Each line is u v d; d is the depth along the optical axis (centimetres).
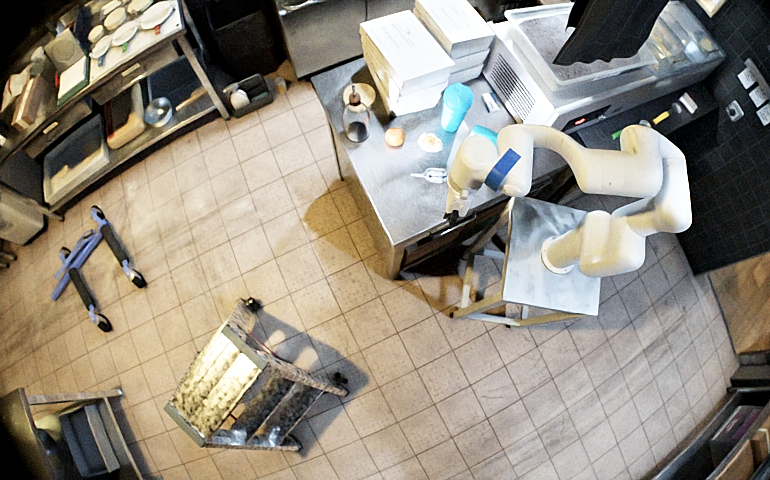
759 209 146.5
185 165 218.3
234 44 192.4
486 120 132.6
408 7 202.6
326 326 199.7
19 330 180.3
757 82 117.1
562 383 197.4
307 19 178.5
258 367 119.8
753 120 130.1
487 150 70.1
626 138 64.1
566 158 71.5
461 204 86.3
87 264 198.1
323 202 216.4
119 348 187.1
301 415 160.4
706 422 191.4
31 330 181.8
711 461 169.0
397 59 107.4
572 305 117.6
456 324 203.4
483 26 114.1
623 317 208.4
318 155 223.5
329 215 214.7
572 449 187.5
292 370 140.3
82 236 191.1
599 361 201.2
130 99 194.6
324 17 182.8
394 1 193.2
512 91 124.5
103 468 147.6
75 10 130.8
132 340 189.4
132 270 187.0
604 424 191.6
